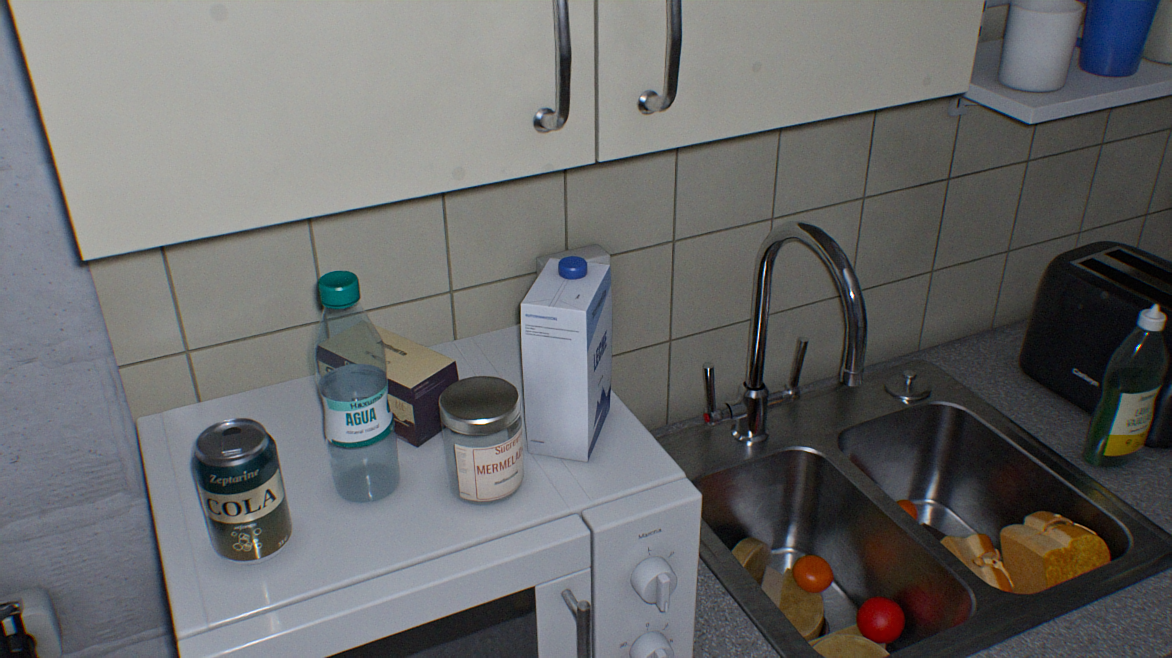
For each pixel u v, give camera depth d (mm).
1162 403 1419
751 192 1384
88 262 1068
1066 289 1502
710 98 906
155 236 758
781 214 1424
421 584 881
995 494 1516
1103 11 1255
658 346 1440
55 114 693
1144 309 1407
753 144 1349
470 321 1290
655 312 1410
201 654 819
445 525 939
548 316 939
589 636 931
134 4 683
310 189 792
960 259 1621
